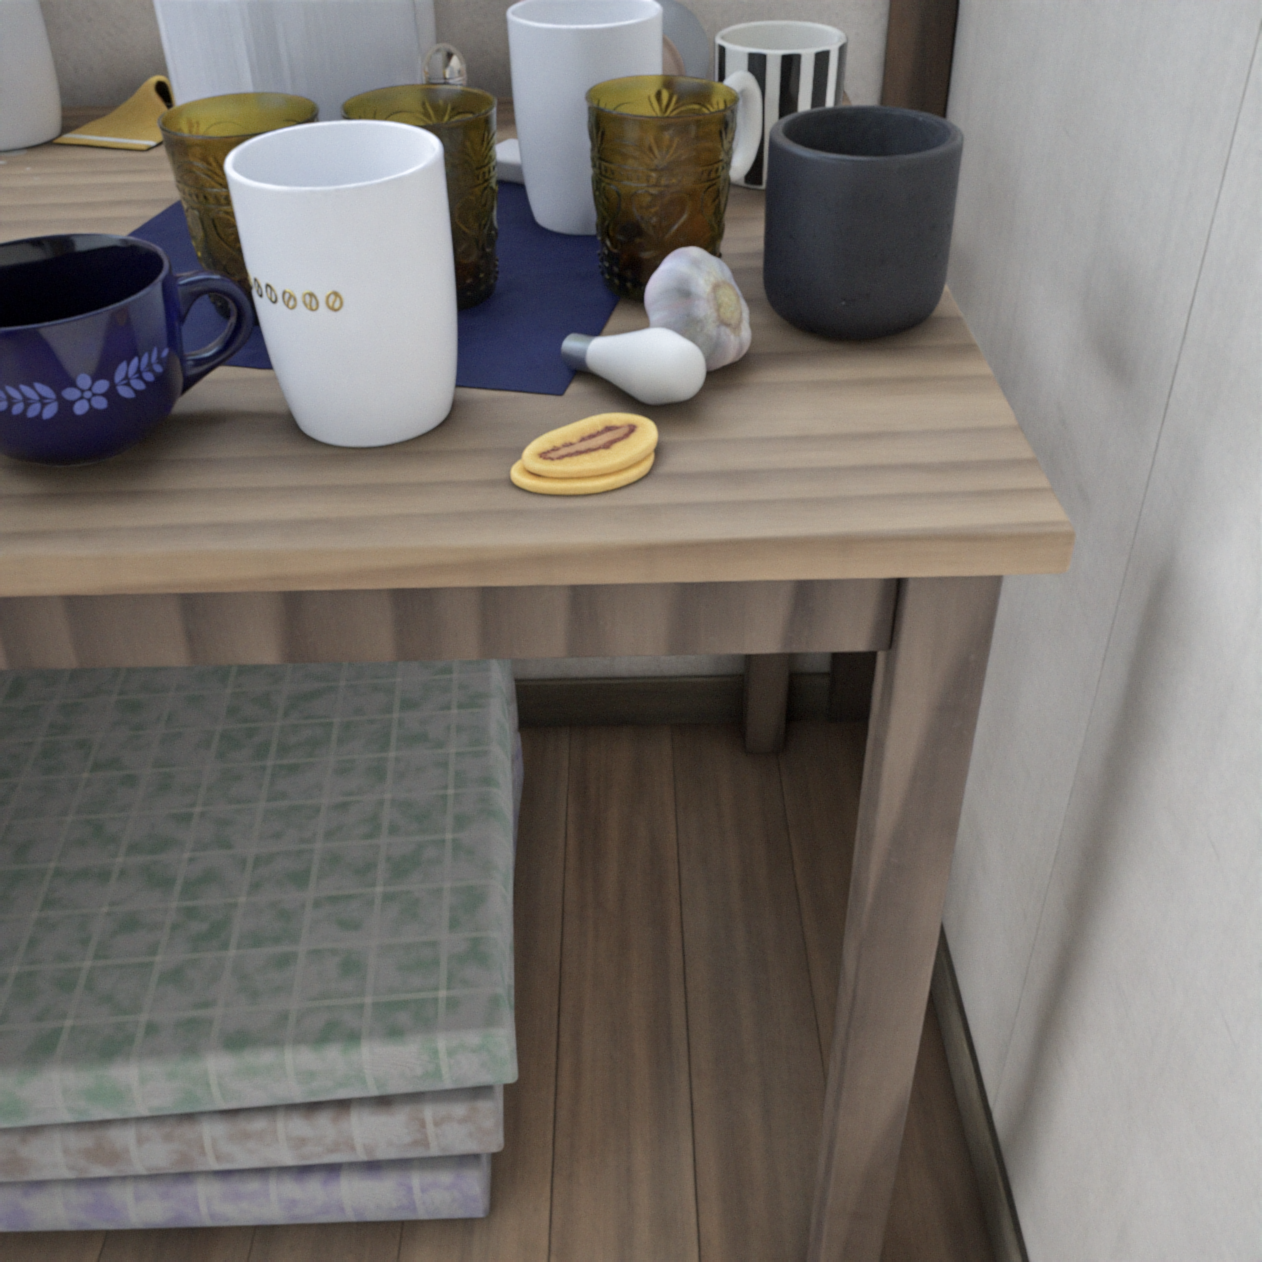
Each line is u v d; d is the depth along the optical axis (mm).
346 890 1032
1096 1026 771
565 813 1365
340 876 1044
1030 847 893
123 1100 915
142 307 552
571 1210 1018
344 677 1246
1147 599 680
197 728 1191
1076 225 775
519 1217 1014
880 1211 863
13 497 569
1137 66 678
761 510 550
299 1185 977
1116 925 735
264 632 589
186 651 595
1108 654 738
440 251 565
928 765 628
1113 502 725
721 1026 1151
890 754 623
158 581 540
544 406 629
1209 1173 620
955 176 642
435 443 601
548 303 725
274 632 589
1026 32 863
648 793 1386
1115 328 717
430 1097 955
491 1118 959
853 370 654
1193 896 632
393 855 1061
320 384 575
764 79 828
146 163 941
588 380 650
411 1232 1006
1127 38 691
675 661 1430
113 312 540
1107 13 718
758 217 831
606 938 1232
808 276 656
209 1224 996
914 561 539
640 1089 1102
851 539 533
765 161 858
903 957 711
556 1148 1060
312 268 539
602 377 637
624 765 1422
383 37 769
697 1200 1023
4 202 878
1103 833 752
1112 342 721
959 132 646
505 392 641
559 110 757
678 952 1217
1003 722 952
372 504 559
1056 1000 844
